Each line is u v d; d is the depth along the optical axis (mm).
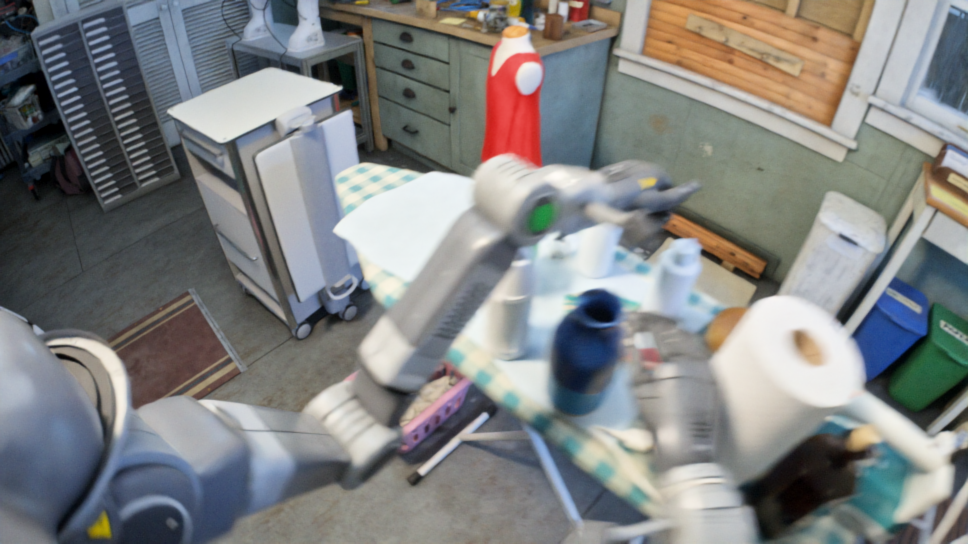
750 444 383
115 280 1941
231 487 246
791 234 1889
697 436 332
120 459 168
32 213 2370
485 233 400
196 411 265
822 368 349
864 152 1489
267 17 2459
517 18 1783
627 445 537
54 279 1924
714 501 288
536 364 638
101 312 1784
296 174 1282
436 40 2035
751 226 2024
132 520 164
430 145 2468
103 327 1721
